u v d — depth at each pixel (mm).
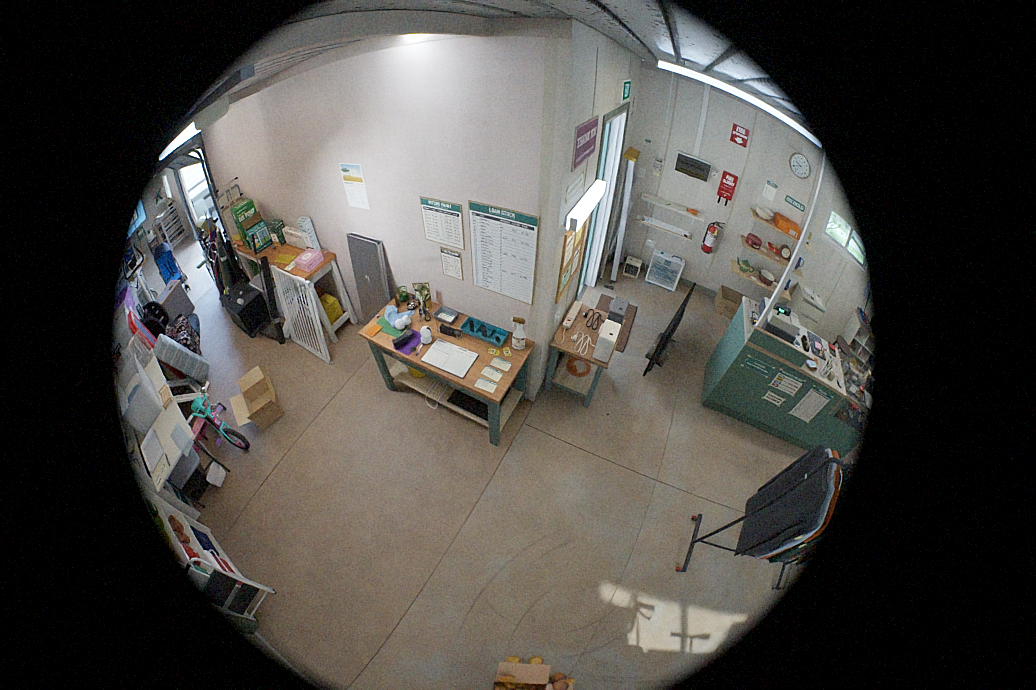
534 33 1007
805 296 2731
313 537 2091
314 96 1712
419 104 1508
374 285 2718
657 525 2151
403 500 2344
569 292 2581
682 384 2981
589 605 1808
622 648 1545
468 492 2397
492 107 1368
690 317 3577
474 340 2381
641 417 2774
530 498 2361
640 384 2999
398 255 2477
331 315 3294
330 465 2501
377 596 1848
